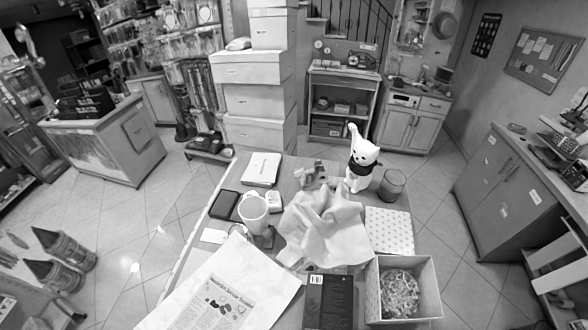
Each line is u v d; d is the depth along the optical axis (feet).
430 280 1.157
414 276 1.393
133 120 5.141
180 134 6.454
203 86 5.145
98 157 4.991
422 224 4.978
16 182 5.046
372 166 1.921
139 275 3.792
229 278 1.455
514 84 4.390
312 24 5.884
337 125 7.282
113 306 3.111
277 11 3.229
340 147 7.659
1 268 2.897
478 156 4.429
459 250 4.241
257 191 2.180
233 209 1.976
